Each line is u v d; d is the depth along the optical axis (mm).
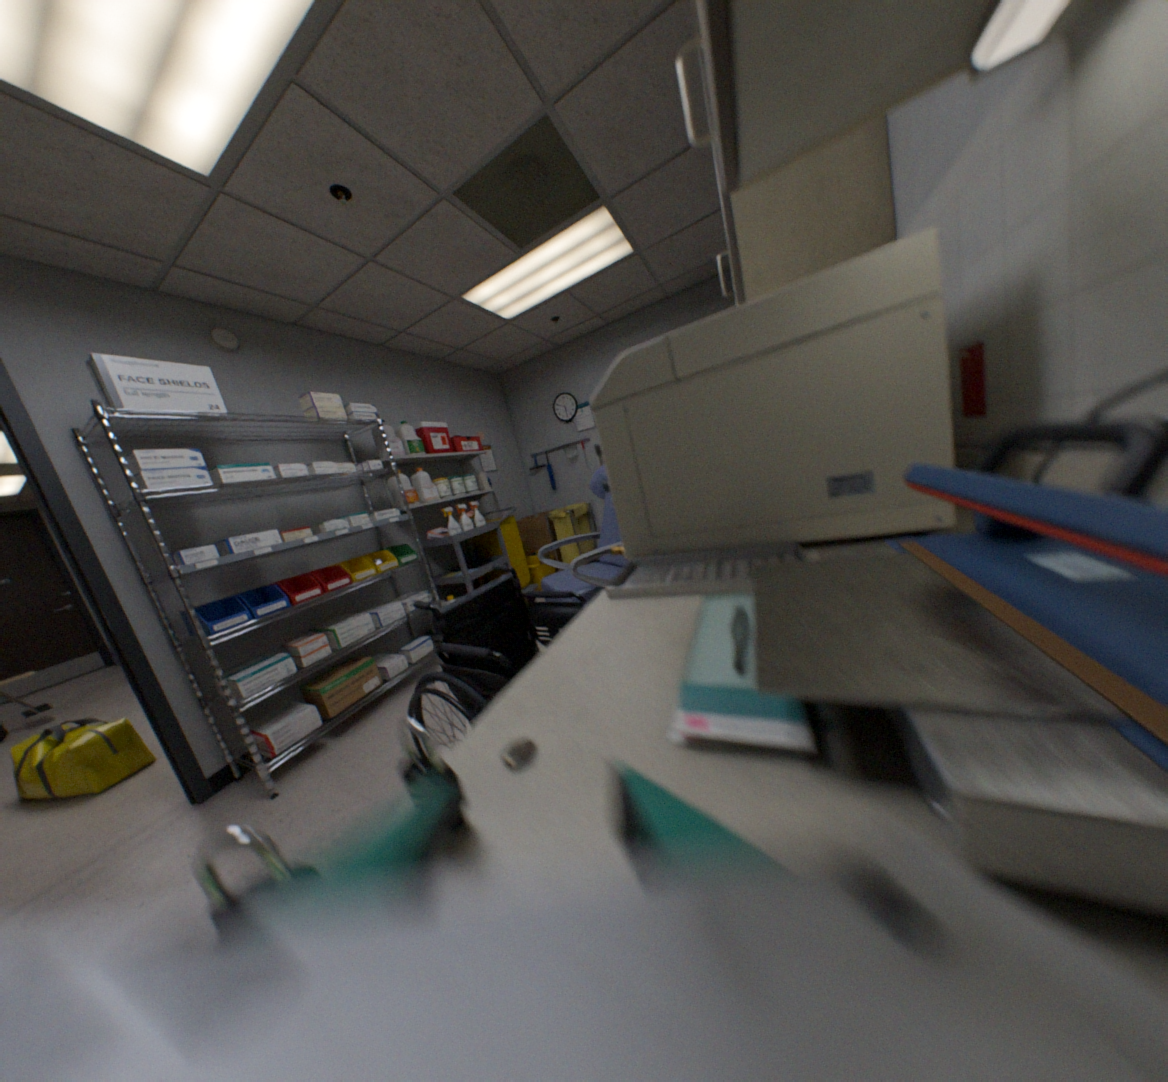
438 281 2204
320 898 60
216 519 1850
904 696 186
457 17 1032
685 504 639
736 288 882
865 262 459
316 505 2273
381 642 2522
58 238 1389
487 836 219
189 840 1457
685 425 605
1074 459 381
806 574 363
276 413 2149
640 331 3371
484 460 3729
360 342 2688
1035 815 131
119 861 1435
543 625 1476
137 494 1352
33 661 4618
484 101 1267
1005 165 433
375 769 1615
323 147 1291
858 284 467
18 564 4617
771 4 273
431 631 2821
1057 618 219
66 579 4860
